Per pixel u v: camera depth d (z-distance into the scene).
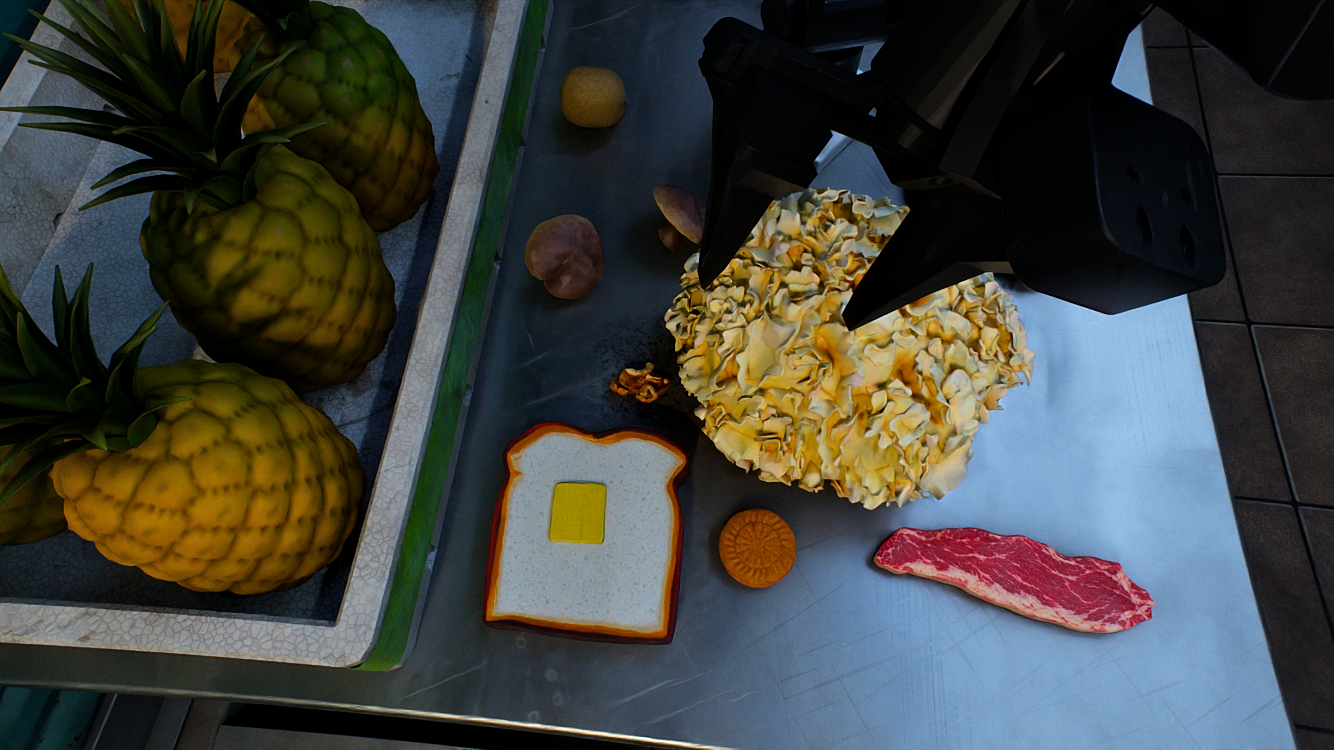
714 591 0.463
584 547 0.452
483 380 0.528
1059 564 0.450
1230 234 1.410
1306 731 1.096
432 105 0.609
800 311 0.418
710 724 0.434
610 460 0.473
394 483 0.422
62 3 0.318
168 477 0.350
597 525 0.454
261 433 0.371
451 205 0.497
